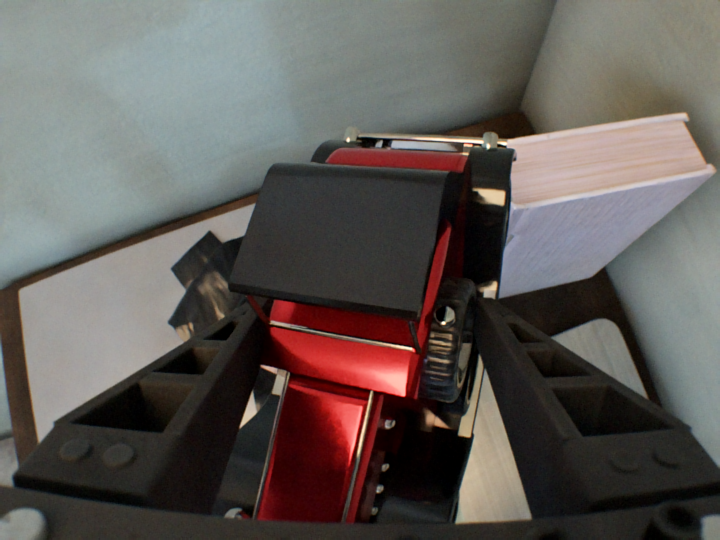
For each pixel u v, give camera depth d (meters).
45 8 0.231
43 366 0.441
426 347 0.102
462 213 0.125
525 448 0.080
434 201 0.093
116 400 0.075
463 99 0.462
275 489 0.099
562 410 0.071
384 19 0.335
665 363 0.381
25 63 0.258
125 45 0.279
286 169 0.107
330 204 0.099
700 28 0.232
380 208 0.096
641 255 0.376
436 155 0.124
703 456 0.057
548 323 0.427
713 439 0.330
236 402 0.093
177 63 0.310
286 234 0.099
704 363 0.325
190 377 0.082
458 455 0.116
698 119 0.263
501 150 0.135
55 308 0.459
